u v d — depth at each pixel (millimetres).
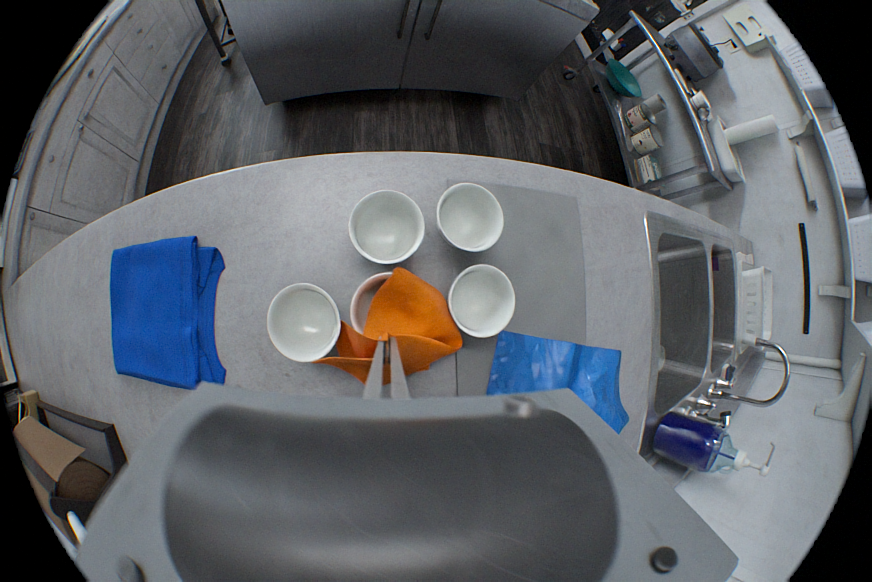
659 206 414
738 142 609
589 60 1169
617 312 374
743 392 507
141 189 763
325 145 1086
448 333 257
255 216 245
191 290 220
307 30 548
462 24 657
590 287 357
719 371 546
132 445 183
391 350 165
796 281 459
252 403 62
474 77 1003
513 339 316
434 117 1214
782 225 506
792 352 482
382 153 279
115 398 178
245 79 924
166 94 699
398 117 1168
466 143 1261
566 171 344
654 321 401
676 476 355
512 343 315
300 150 1056
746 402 373
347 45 688
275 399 66
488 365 313
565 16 554
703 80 668
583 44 1444
